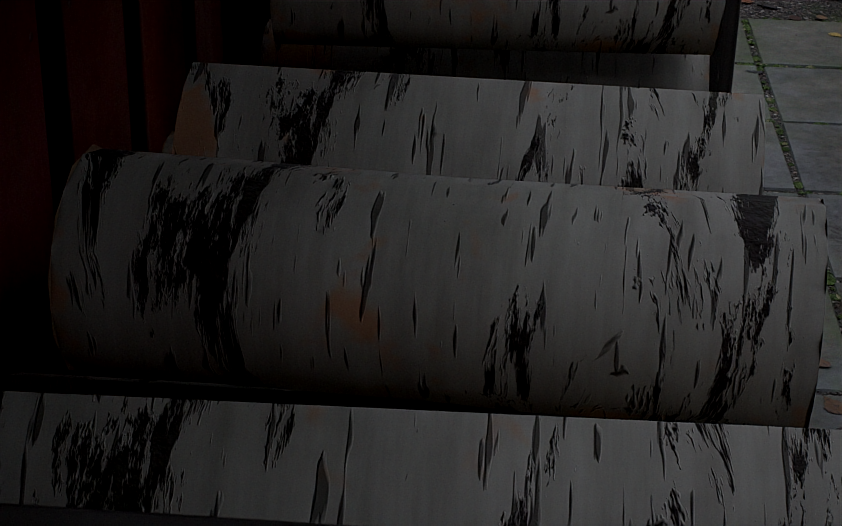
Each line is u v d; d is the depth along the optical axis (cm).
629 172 85.7
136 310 67.8
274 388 76.1
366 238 66.7
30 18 87.8
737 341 64.3
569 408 68.3
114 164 70.0
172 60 121.2
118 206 68.2
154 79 116.0
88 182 69.1
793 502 52.4
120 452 53.6
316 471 53.2
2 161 84.6
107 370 71.7
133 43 112.2
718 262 64.7
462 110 87.8
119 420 54.3
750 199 67.8
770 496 52.5
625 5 113.0
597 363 65.5
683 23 113.9
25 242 89.1
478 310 65.7
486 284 65.5
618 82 123.4
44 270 92.8
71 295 68.0
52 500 53.1
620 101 87.8
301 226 67.1
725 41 136.0
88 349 69.6
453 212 67.1
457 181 69.7
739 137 85.9
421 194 68.1
